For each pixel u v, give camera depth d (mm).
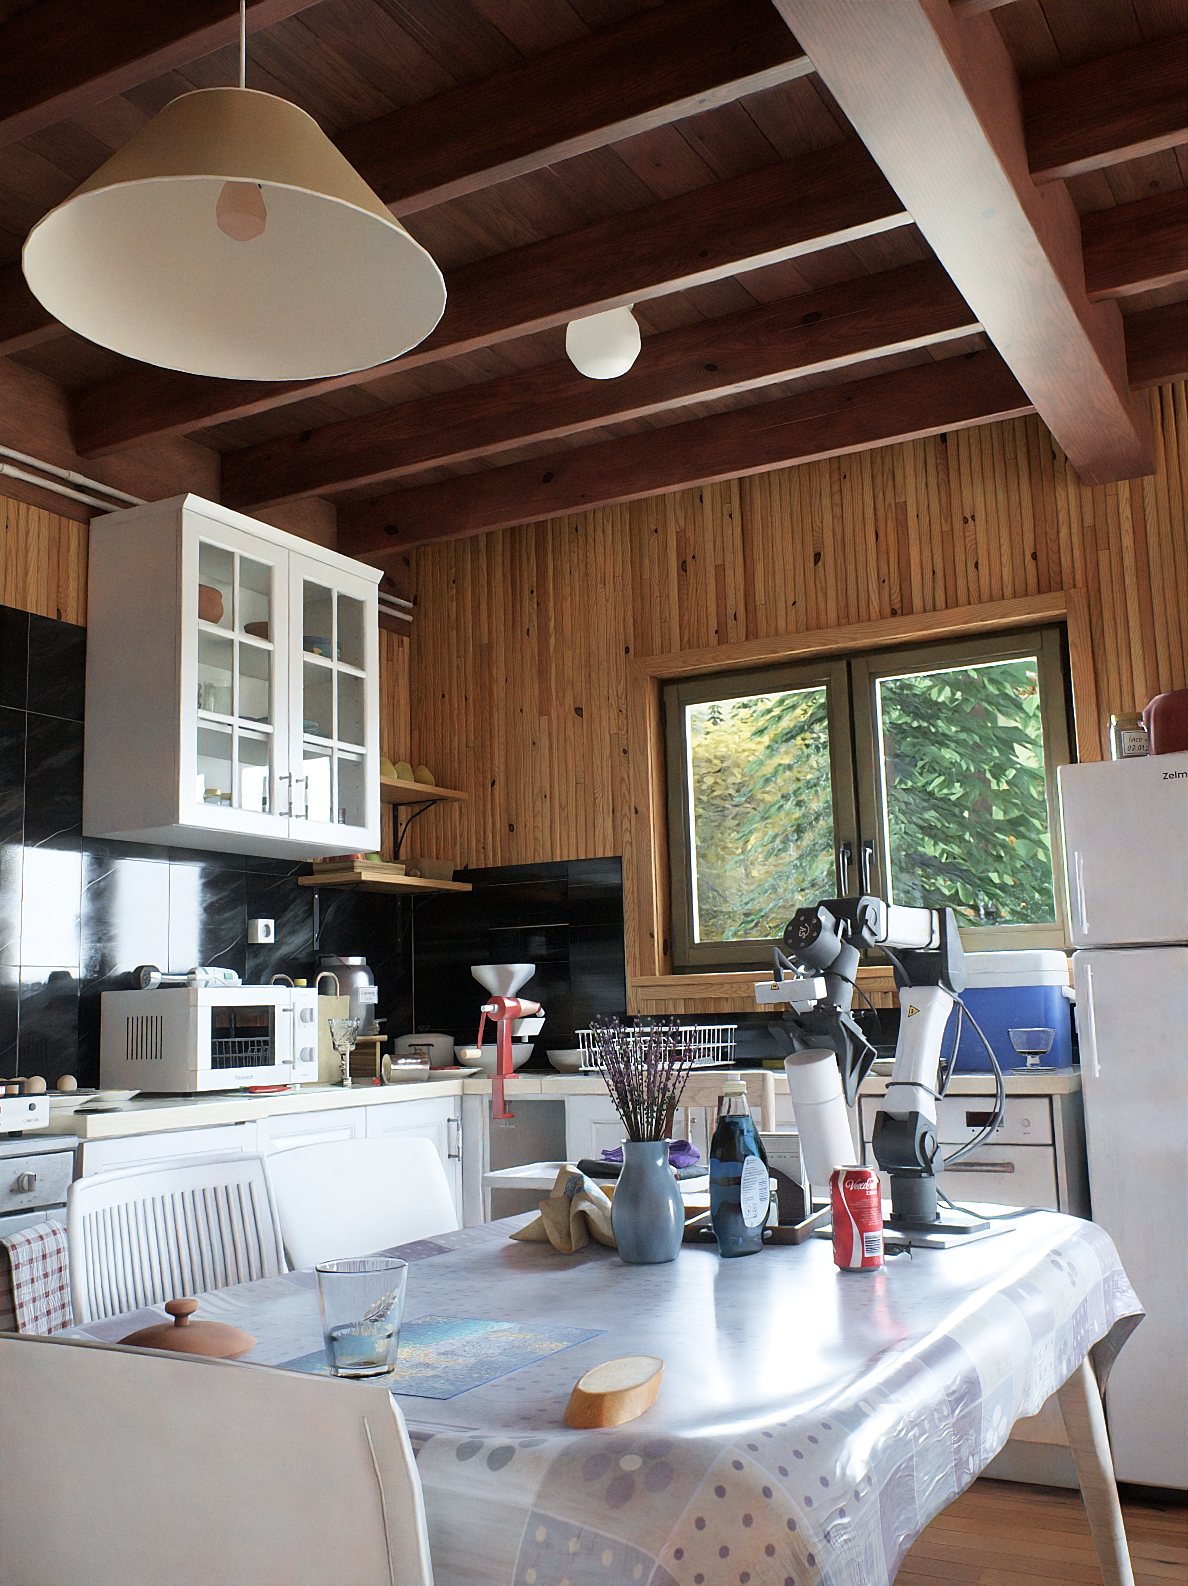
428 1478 1047
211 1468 919
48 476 3714
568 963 4580
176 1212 1999
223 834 3758
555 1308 1593
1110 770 3277
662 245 3004
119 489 3923
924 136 2346
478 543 4951
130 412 3721
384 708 4880
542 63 2540
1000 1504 3145
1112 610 3906
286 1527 912
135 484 3976
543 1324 1512
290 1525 910
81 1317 1733
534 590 4812
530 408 3768
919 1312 1510
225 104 1664
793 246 2867
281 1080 3705
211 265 1925
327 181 1604
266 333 1979
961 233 2645
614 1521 985
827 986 1911
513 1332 1474
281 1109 3374
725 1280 1728
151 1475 942
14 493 3615
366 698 4254
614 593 4667
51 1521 1007
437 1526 1028
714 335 3529
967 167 2437
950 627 4098
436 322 1855
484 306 3210
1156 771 3229
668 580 4577
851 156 2819
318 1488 896
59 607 3714
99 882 3730
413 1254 1964
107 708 3712
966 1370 1339
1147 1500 3142
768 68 2323
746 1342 1403
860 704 4260
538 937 4644
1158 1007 3172
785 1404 1152
